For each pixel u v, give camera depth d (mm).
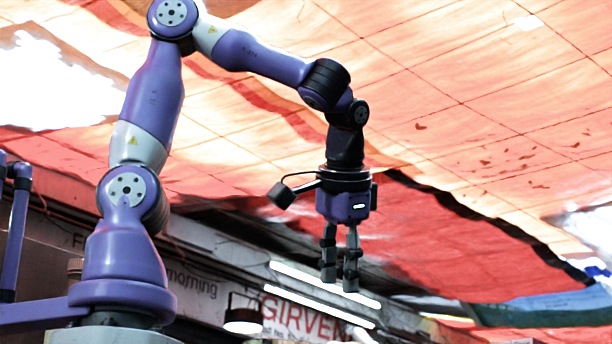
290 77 1322
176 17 1340
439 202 5964
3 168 1347
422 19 4291
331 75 1309
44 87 4828
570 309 7535
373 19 4306
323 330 8061
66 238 6441
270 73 1331
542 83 4716
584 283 7087
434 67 4608
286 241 7347
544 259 6765
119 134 1289
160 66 1321
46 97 4924
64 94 4866
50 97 4921
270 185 5856
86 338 1159
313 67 1324
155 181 1264
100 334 1157
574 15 4259
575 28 4342
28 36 4476
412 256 6903
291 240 7349
